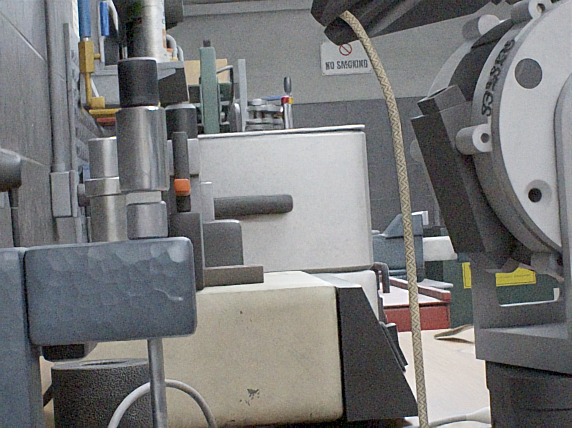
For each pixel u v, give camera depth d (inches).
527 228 17.32
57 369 33.23
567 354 17.15
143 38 169.22
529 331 18.68
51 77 106.86
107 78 128.10
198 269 38.14
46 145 104.93
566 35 17.26
